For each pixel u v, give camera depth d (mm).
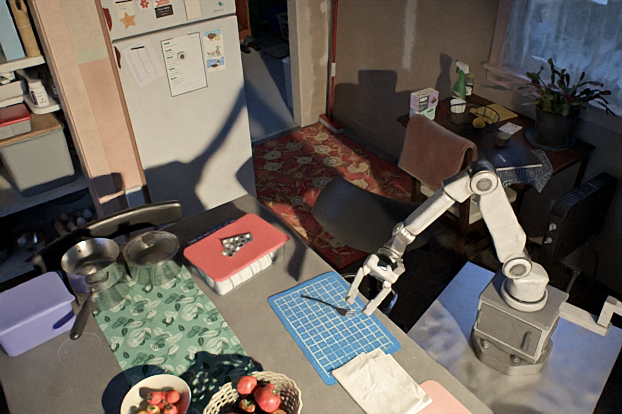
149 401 1327
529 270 1460
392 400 1363
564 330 1738
